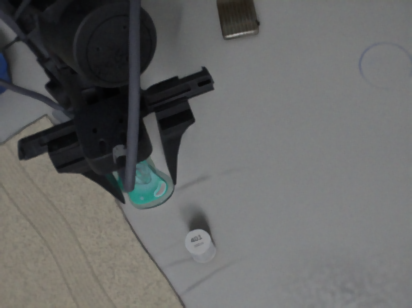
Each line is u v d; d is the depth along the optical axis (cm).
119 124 53.6
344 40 88.8
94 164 53.2
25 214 85.7
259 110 86.9
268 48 89.8
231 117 87.1
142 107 60.1
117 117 53.9
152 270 81.2
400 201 80.5
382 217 80.1
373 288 77.4
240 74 89.0
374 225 79.9
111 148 52.8
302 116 85.9
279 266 79.8
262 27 91.0
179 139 63.9
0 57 88.9
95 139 53.3
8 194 87.0
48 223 84.9
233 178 84.3
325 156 83.7
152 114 88.7
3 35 96.2
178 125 61.2
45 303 81.4
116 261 82.1
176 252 82.0
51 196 86.1
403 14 89.0
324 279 78.6
